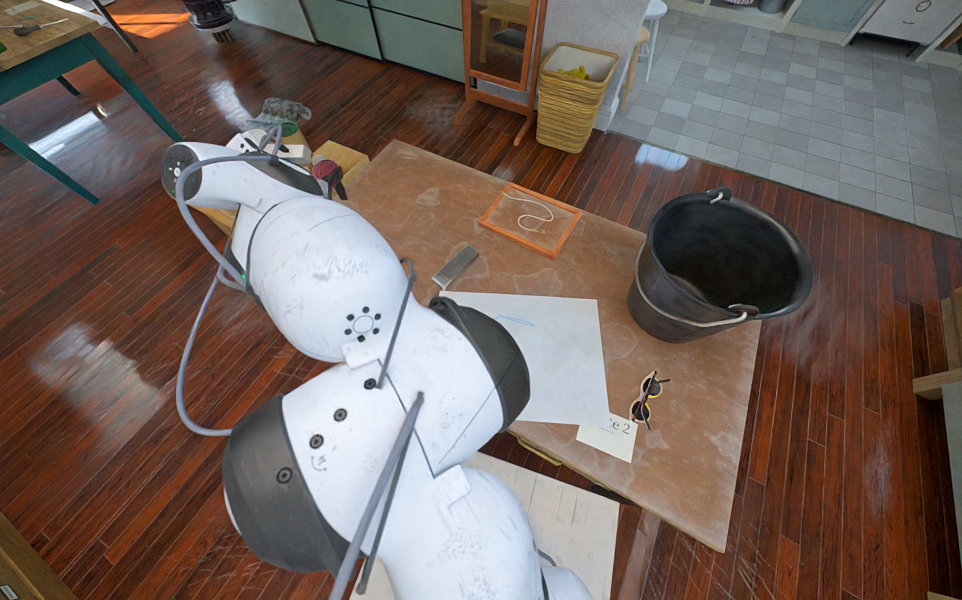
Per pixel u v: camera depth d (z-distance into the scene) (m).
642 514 1.312
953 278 1.812
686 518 0.680
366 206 1.107
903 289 1.783
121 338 1.705
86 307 1.794
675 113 2.547
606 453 0.739
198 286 1.850
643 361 0.839
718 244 0.825
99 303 1.805
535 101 2.539
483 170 2.270
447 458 0.226
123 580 1.234
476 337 0.251
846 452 1.409
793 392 1.531
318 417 0.203
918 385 1.514
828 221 2.016
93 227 2.068
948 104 2.558
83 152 2.415
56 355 1.665
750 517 1.303
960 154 2.286
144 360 1.646
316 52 3.053
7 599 1.084
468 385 0.234
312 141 2.441
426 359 0.234
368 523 0.181
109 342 1.694
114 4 3.595
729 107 2.575
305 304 0.211
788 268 0.695
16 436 1.482
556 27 2.112
